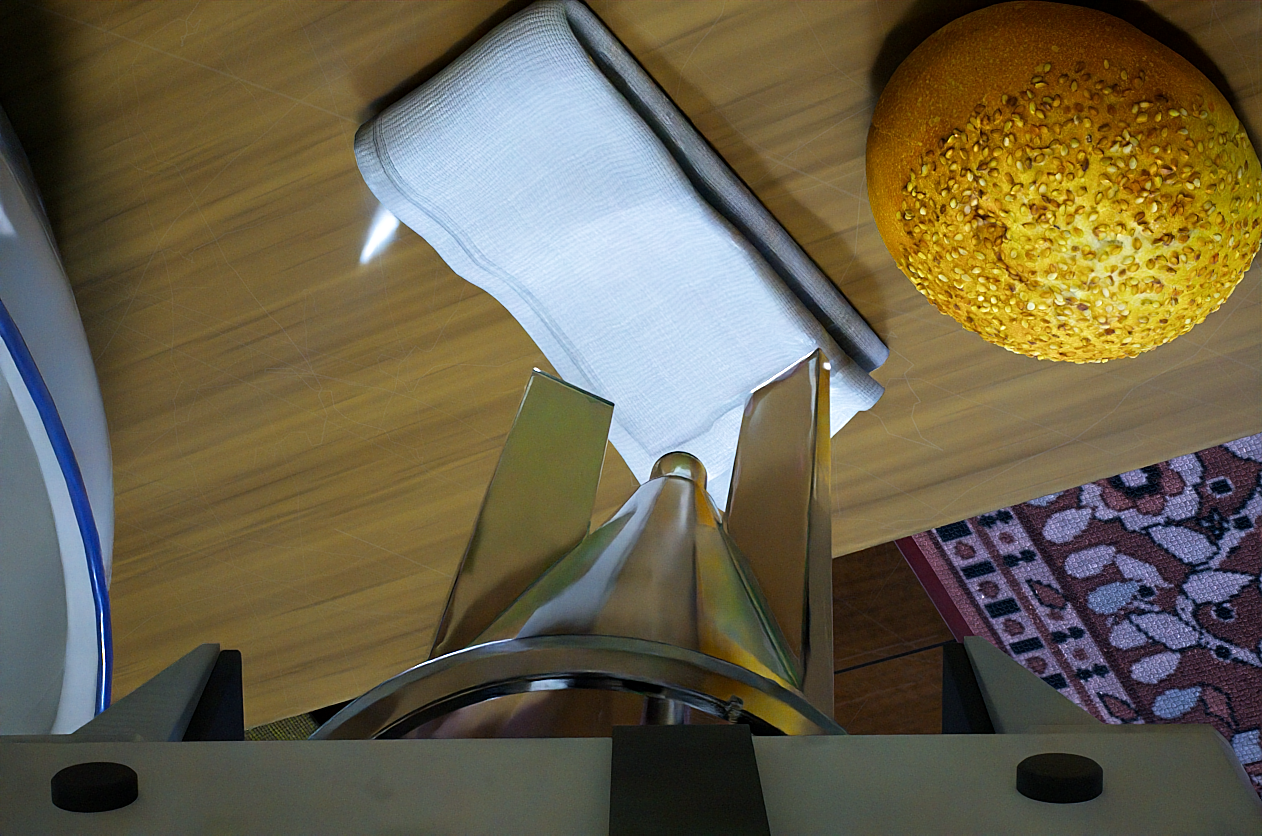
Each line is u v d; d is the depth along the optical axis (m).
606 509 0.708
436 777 0.225
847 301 0.652
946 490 0.673
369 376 0.708
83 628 0.635
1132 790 0.221
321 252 0.691
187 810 0.219
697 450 0.672
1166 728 0.250
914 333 0.651
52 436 0.599
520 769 0.227
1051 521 1.771
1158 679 1.813
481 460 0.712
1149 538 1.755
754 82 0.628
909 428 0.666
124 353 0.729
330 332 0.704
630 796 0.209
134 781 0.221
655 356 0.662
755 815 0.203
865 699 1.905
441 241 0.662
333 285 0.696
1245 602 1.759
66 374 0.628
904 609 1.853
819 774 0.225
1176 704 1.819
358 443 0.721
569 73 0.626
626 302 0.657
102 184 0.701
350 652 0.763
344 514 0.736
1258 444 1.694
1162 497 1.736
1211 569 1.754
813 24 0.616
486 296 0.683
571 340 0.669
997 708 0.271
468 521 0.724
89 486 0.640
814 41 0.618
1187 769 0.225
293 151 0.677
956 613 1.835
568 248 0.654
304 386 0.716
